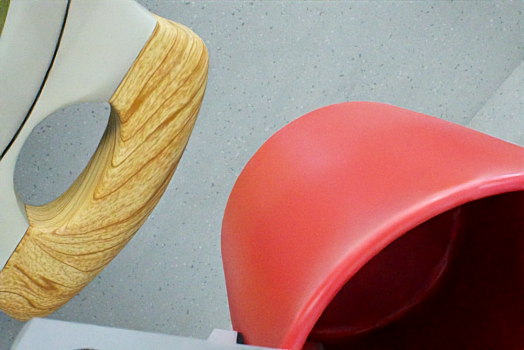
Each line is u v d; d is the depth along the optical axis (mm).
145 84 343
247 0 482
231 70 491
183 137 353
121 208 353
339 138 263
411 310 326
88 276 360
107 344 175
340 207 226
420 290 327
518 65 536
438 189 211
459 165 221
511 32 530
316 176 249
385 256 318
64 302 362
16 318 360
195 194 508
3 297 355
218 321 537
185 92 347
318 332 321
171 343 178
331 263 211
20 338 173
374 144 249
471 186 211
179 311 528
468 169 217
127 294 516
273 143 292
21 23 325
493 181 212
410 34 513
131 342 177
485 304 311
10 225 348
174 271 519
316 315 211
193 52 345
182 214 510
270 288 230
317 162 256
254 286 242
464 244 322
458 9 516
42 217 360
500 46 531
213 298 531
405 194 215
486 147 234
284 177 263
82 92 340
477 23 522
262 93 500
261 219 258
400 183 221
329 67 506
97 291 510
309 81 505
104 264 361
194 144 499
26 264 353
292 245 231
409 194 214
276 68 498
